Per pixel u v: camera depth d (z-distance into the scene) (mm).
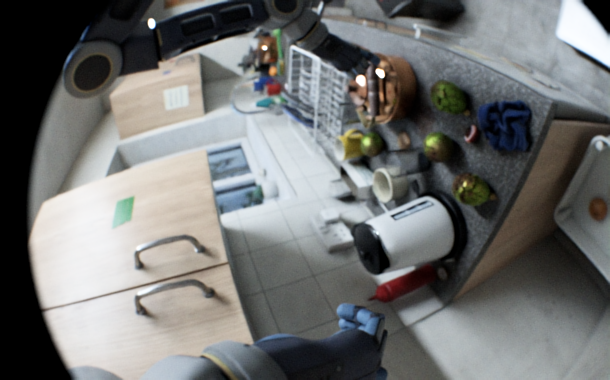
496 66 581
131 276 385
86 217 459
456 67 515
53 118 840
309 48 449
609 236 525
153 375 99
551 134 422
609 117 746
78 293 326
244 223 925
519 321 735
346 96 974
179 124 1470
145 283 383
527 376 592
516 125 419
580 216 613
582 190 592
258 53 1467
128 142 1304
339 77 981
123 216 481
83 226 439
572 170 657
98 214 473
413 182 702
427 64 586
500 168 498
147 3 201
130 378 260
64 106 960
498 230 577
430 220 609
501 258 768
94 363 252
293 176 1143
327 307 733
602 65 678
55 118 864
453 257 688
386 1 1170
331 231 893
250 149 1610
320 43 441
